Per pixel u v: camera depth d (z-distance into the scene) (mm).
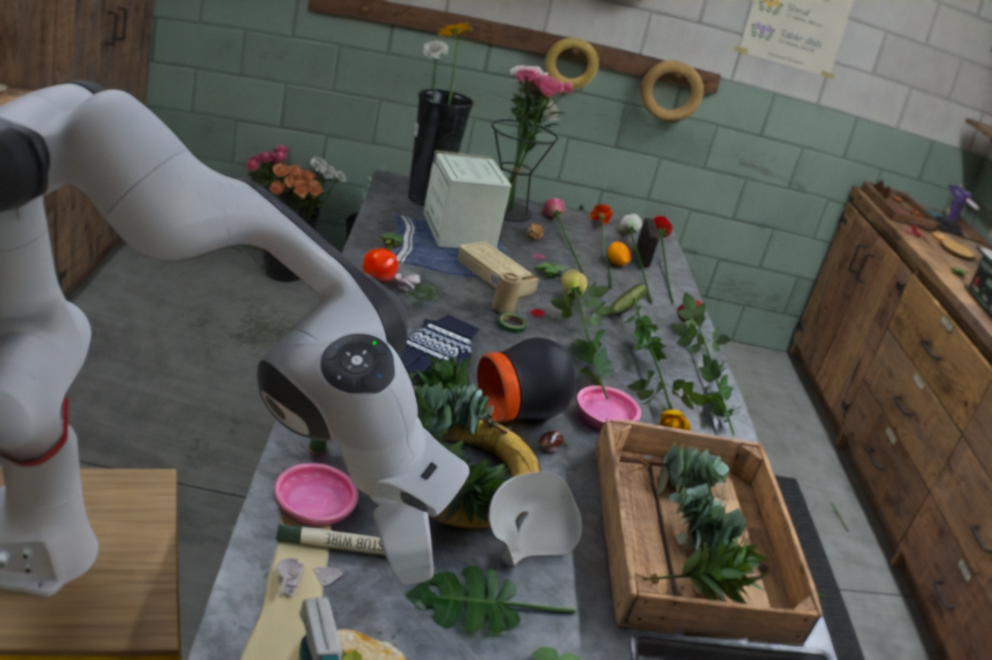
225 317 3333
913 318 2931
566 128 3552
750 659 1134
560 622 1163
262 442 2738
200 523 2371
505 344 1791
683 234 3770
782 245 3774
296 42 3400
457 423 1423
